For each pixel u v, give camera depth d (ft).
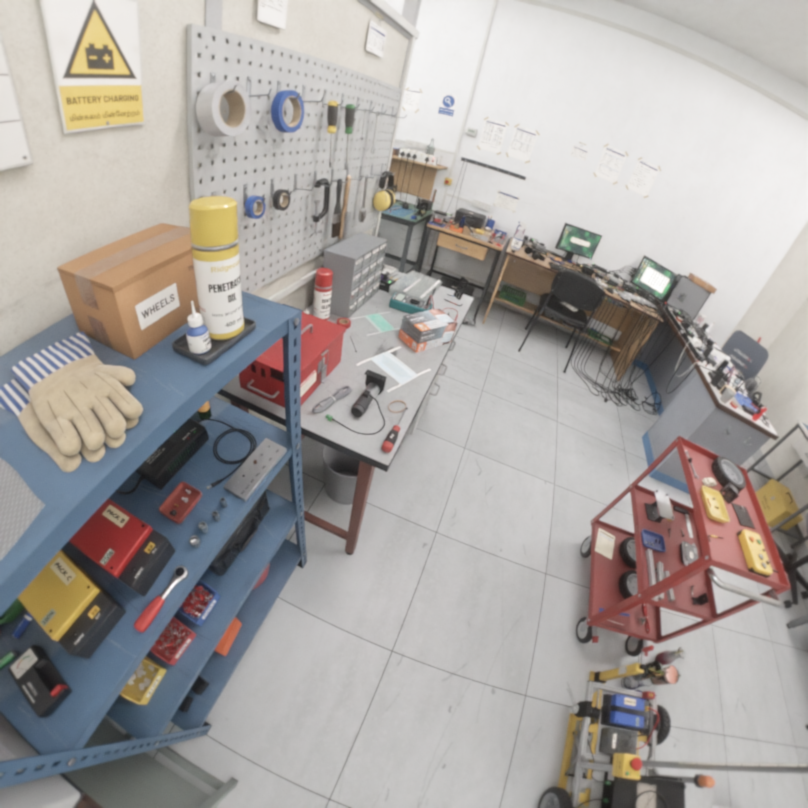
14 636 1.169
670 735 3.290
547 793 2.589
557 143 8.163
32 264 1.266
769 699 3.582
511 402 8.141
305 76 2.441
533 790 2.826
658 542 3.975
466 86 7.955
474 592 4.767
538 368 9.499
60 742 0.960
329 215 4.004
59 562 1.395
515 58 7.022
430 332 4.199
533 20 6.197
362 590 4.517
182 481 2.193
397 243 11.941
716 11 3.948
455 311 5.320
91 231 1.522
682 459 3.642
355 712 3.344
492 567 5.107
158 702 1.916
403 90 4.055
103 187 1.461
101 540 1.569
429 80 8.133
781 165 5.798
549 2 5.762
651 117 6.694
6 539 0.728
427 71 7.968
